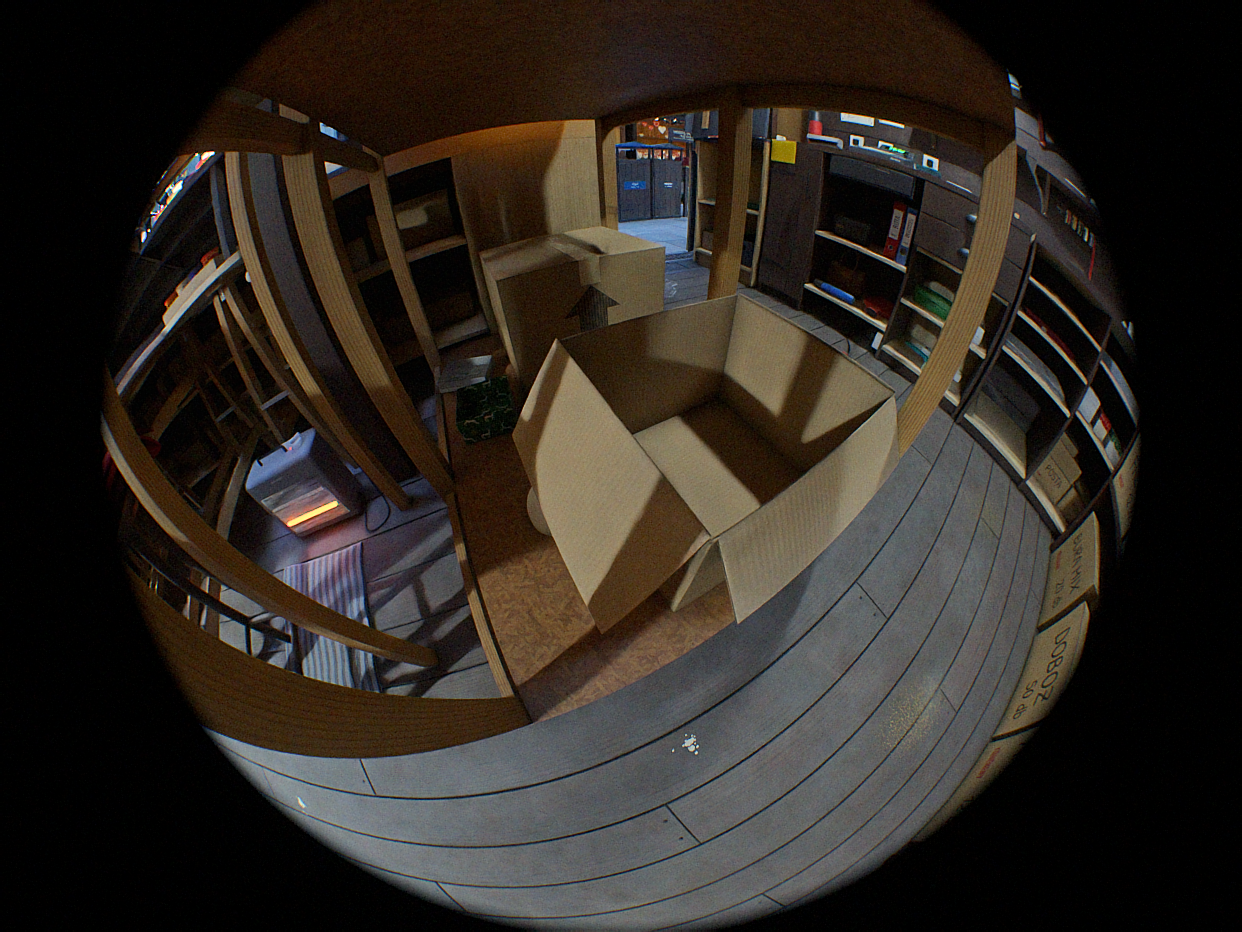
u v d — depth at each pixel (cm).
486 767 30.0
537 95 37.7
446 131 47.9
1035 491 45.9
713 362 63.6
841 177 93.7
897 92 12.6
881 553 56.9
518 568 45.5
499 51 16.9
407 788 20.8
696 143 147.4
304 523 58.5
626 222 342.2
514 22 11.4
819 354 43.5
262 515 63.6
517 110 46.0
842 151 81.9
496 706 23.5
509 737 35.7
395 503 69.0
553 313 66.1
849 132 94.7
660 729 37.9
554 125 76.3
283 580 49.5
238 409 56.7
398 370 123.3
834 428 45.2
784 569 25.3
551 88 34.8
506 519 52.0
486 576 44.2
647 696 42.9
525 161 81.3
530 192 89.6
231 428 72.1
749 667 44.9
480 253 76.6
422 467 51.0
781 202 125.5
